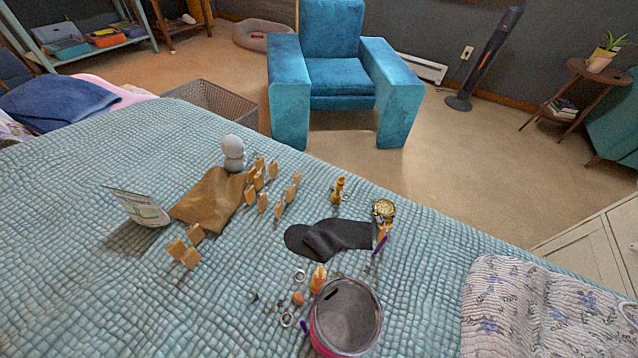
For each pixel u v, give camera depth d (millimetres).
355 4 1711
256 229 541
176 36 2785
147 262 473
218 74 2289
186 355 385
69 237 491
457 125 2086
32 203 534
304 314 435
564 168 1830
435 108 2242
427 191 1544
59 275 442
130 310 417
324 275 409
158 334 388
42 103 781
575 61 1765
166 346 382
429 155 1783
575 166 1859
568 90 1956
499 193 1591
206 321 417
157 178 608
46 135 663
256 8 2992
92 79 929
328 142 1775
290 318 428
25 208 524
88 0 2124
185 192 590
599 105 1921
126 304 422
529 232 1404
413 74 1557
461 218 1426
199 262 480
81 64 2186
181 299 432
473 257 544
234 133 749
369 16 2463
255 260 495
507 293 448
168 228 522
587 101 2092
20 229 489
